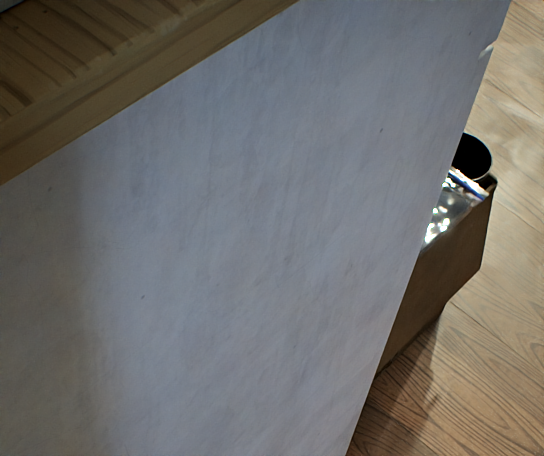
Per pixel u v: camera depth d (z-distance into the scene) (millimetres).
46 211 301
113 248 346
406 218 594
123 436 467
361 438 1145
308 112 397
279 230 453
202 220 386
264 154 391
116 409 440
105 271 353
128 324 394
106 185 317
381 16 392
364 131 455
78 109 256
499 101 1481
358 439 1144
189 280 412
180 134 332
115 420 447
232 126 356
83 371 390
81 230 323
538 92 1505
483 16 478
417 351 1221
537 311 1281
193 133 338
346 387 756
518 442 1173
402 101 468
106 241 340
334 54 382
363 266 589
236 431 605
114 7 263
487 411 1190
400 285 693
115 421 448
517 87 1504
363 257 578
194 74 315
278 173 412
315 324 589
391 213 565
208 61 317
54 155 286
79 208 314
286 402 651
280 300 515
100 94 260
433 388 1196
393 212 567
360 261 578
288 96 375
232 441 613
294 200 444
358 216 525
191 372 482
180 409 504
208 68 319
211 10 274
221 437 589
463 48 485
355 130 446
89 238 330
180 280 405
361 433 1148
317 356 638
